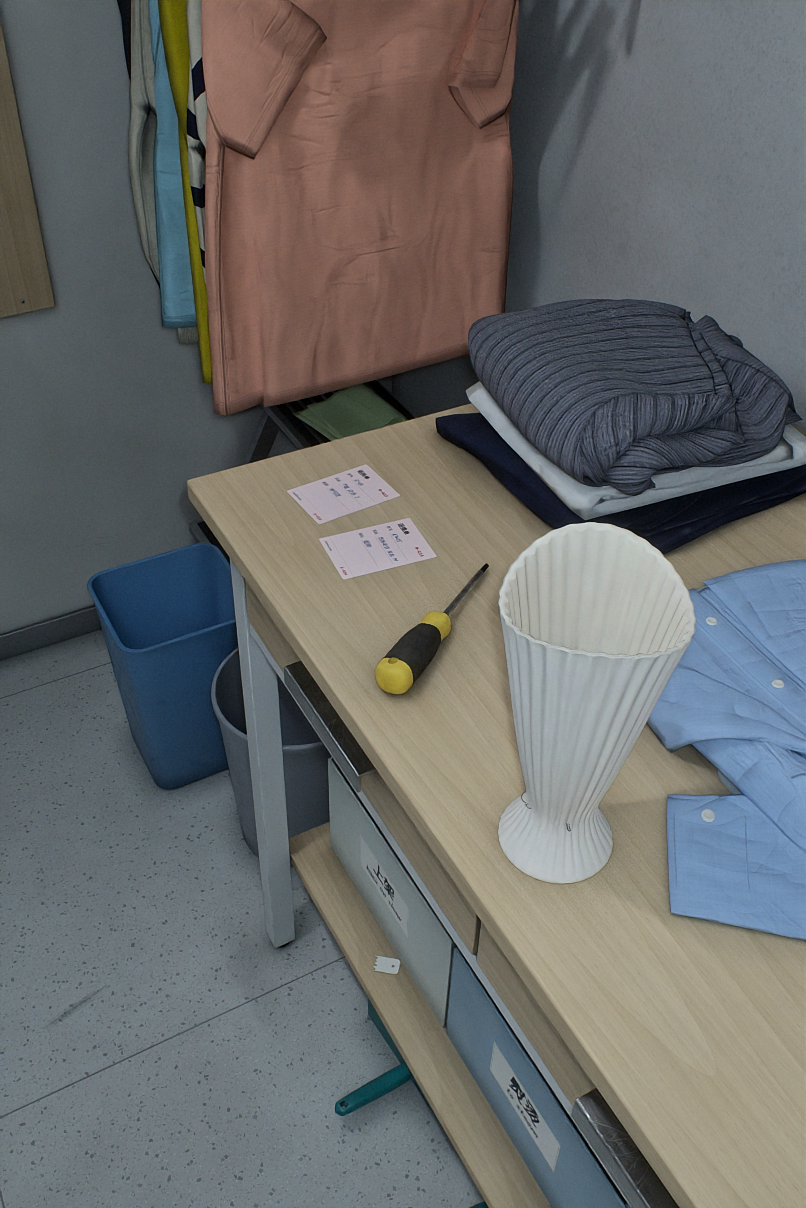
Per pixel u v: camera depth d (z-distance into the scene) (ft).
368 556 3.656
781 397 3.834
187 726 6.167
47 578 7.073
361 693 3.182
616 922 2.631
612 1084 2.336
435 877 3.222
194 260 5.164
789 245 4.162
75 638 7.420
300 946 5.716
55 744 6.711
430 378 7.006
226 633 5.855
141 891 5.942
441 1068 4.496
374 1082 4.992
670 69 4.423
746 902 2.659
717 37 4.165
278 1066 5.234
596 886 2.706
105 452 6.743
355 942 4.921
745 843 2.785
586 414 3.452
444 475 4.023
